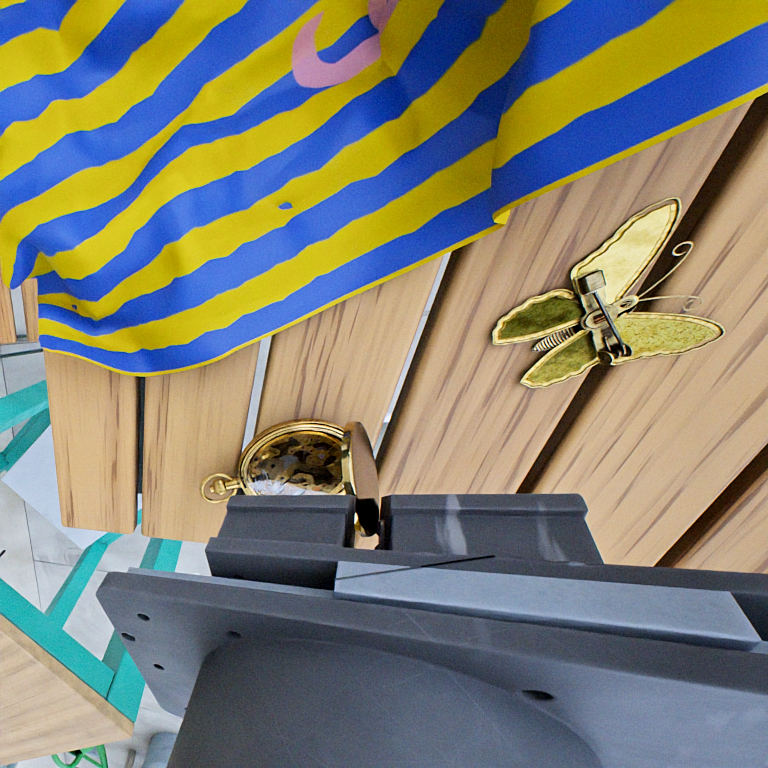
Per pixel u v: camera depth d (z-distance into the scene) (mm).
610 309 121
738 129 105
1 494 1197
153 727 1560
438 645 58
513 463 153
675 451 136
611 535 154
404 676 61
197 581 90
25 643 340
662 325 121
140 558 1135
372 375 155
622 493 147
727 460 132
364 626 63
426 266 134
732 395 125
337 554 75
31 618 362
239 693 72
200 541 223
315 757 57
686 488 140
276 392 170
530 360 137
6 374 980
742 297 114
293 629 71
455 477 163
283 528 90
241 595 76
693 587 51
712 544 145
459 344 141
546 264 124
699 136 103
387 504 97
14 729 420
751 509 137
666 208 111
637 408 134
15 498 1185
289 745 60
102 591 93
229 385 175
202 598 79
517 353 137
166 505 218
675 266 115
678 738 51
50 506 841
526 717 56
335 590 70
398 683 60
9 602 358
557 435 149
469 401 148
